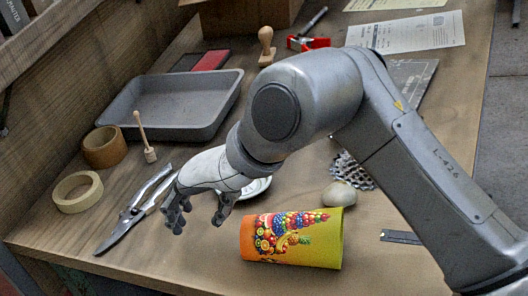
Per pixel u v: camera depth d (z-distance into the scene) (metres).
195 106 0.910
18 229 0.827
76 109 0.924
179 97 0.958
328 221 0.499
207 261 0.621
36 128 0.839
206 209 0.694
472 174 0.575
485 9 0.812
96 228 0.753
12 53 0.591
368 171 0.388
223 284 0.585
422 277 0.500
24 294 0.900
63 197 0.843
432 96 0.700
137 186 0.795
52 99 0.860
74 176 0.843
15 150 0.806
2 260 0.831
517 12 2.143
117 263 0.678
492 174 1.593
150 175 0.805
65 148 0.919
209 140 0.818
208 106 0.894
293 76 0.325
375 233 0.561
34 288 0.922
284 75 0.330
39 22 0.619
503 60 1.987
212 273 0.604
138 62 1.080
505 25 2.153
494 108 1.807
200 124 0.858
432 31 0.819
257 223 0.547
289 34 0.995
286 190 0.665
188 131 0.806
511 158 1.613
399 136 0.353
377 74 0.365
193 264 0.626
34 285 0.920
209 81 0.917
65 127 0.906
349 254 0.552
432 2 0.887
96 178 0.813
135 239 0.701
